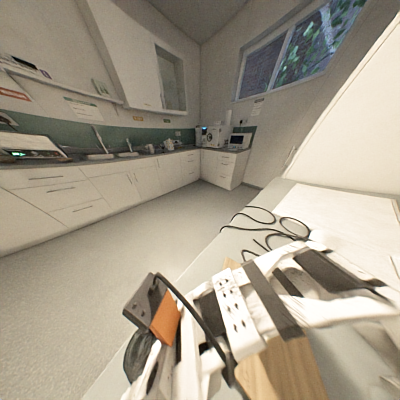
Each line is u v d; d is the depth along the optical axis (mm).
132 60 1536
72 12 1443
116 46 1437
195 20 1911
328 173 757
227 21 1955
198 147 2477
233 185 2478
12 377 823
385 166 656
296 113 1720
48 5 1376
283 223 489
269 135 2000
